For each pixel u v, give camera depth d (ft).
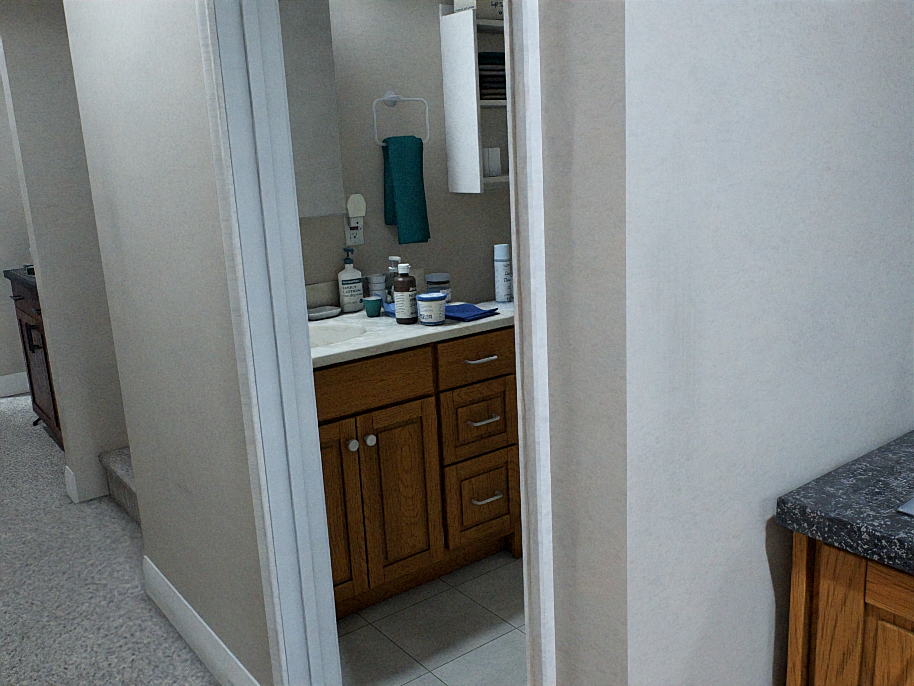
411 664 7.415
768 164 3.155
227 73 5.080
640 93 2.676
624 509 2.973
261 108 5.202
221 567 6.819
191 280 6.159
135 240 7.096
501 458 8.730
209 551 7.002
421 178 9.337
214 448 6.425
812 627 3.552
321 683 6.155
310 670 6.088
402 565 8.152
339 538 7.662
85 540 10.168
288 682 6.045
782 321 3.379
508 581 8.729
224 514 6.517
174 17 5.508
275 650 6.023
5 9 9.926
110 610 8.559
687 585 3.262
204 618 7.481
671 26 2.715
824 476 3.597
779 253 3.291
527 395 3.226
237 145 5.187
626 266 2.763
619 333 2.840
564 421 3.144
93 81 7.244
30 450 13.464
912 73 3.702
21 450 13.485
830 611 3.389
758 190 3.142
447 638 7.778
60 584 9.137
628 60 2.620
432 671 7.302
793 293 3.396
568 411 3.116
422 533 8.248
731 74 2.939
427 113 9.369
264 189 5.296
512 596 8.438
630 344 2.836
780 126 3.164
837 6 3.269
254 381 5.519
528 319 3.117
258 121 5.203
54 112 10.410
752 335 3.266
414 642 7.741
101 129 7.311
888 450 3.846
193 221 5.906
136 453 8.364
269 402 5.591
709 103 2.891
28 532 10.468
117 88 6.744
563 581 3.320
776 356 3.392
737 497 3.379
